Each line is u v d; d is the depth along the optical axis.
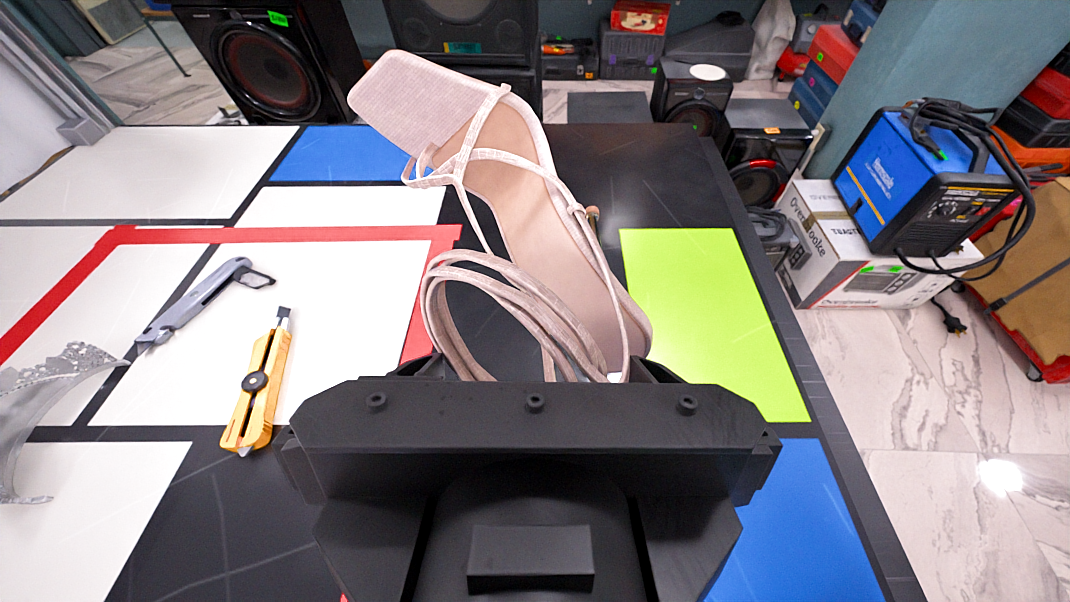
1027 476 1.145
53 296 0.522
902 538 1.050
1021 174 1.015
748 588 0.329
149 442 0.404
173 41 3.184
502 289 0.134
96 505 0.368
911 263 1.177
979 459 1.175
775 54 2.592
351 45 1.395
